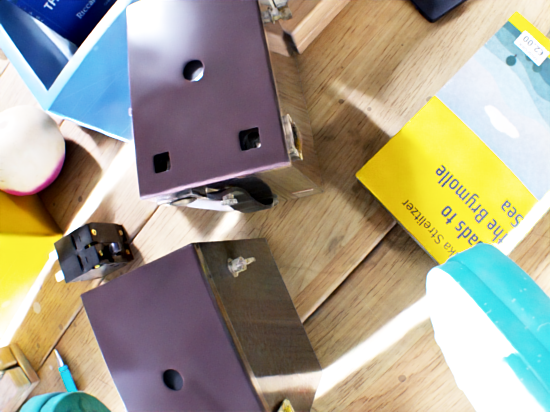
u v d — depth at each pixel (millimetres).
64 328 342
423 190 249
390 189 254
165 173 181
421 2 281
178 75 185
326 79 301
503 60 242
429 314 268
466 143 245
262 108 173
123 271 329
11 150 279
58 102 235
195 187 180
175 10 190
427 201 248
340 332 281
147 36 192
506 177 237
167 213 323
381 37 294
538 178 231
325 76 302
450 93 250
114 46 241
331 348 282
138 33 194
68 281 286
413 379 265
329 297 288
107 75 256
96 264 280
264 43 176
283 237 298
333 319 284
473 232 239
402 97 286
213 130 177
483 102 244
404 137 255
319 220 293
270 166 170
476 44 275
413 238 269
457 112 248
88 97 256
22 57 246
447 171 247
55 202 355
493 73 244
